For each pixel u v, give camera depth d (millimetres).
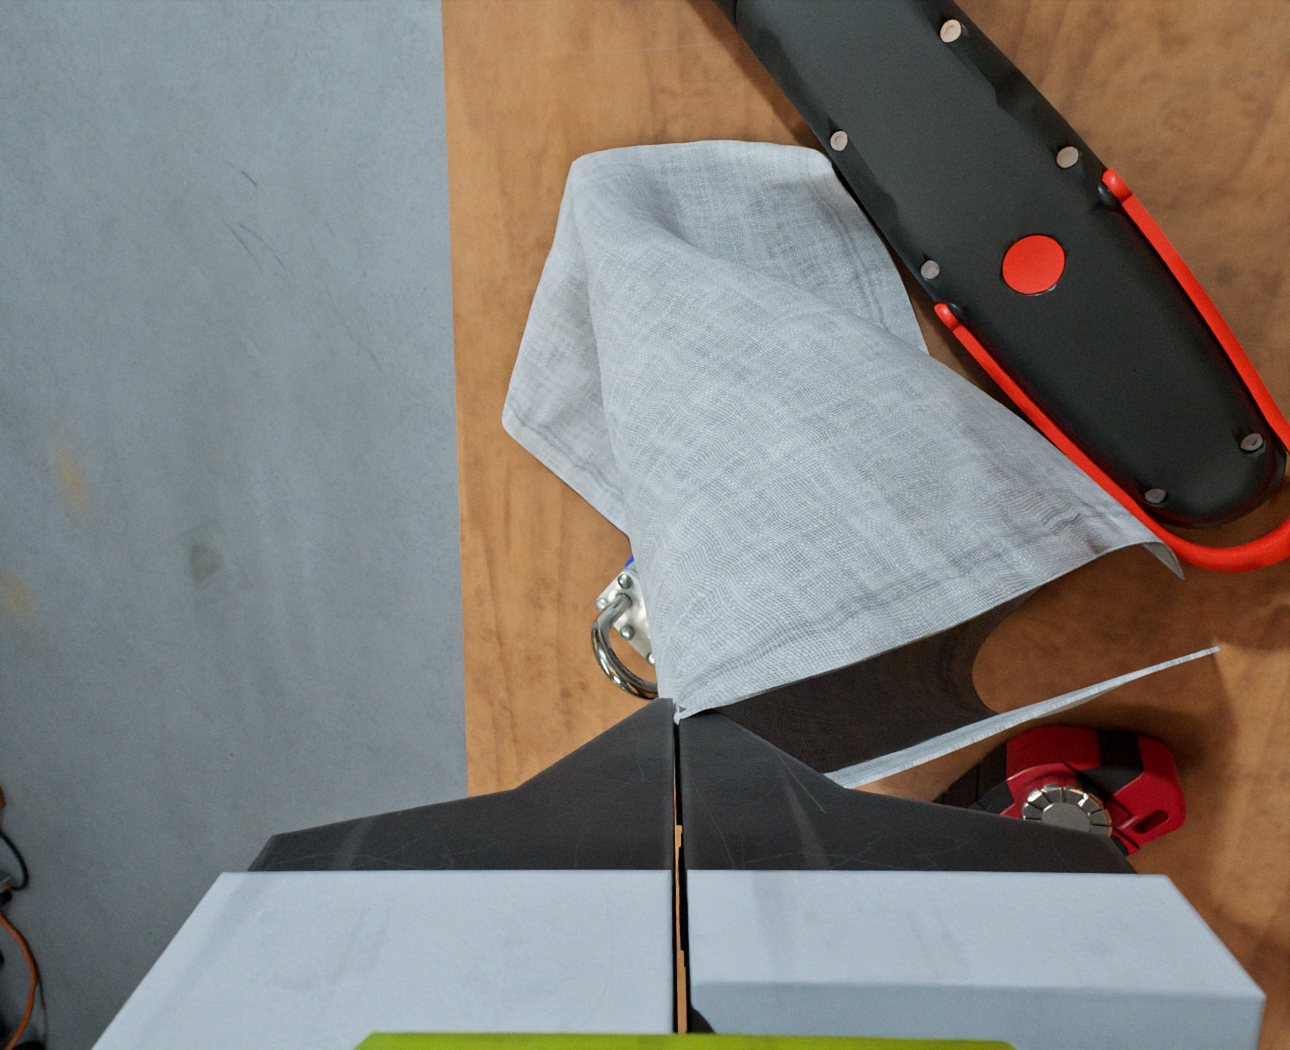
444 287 1227
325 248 1287
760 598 142
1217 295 211
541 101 262
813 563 146
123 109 1353
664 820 81
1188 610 236
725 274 210
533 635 332
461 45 266
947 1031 59
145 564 1705
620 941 63
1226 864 255
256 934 65
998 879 68
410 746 1571
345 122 1204
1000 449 178
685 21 239
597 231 225
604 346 218
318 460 1432
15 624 1957
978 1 211
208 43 1251
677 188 250
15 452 1750
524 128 267
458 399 310
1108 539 166
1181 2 196
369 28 1144
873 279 238
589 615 318
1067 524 165
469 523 326
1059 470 182
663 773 95
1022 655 258
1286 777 241
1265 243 204
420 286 1243
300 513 1489
